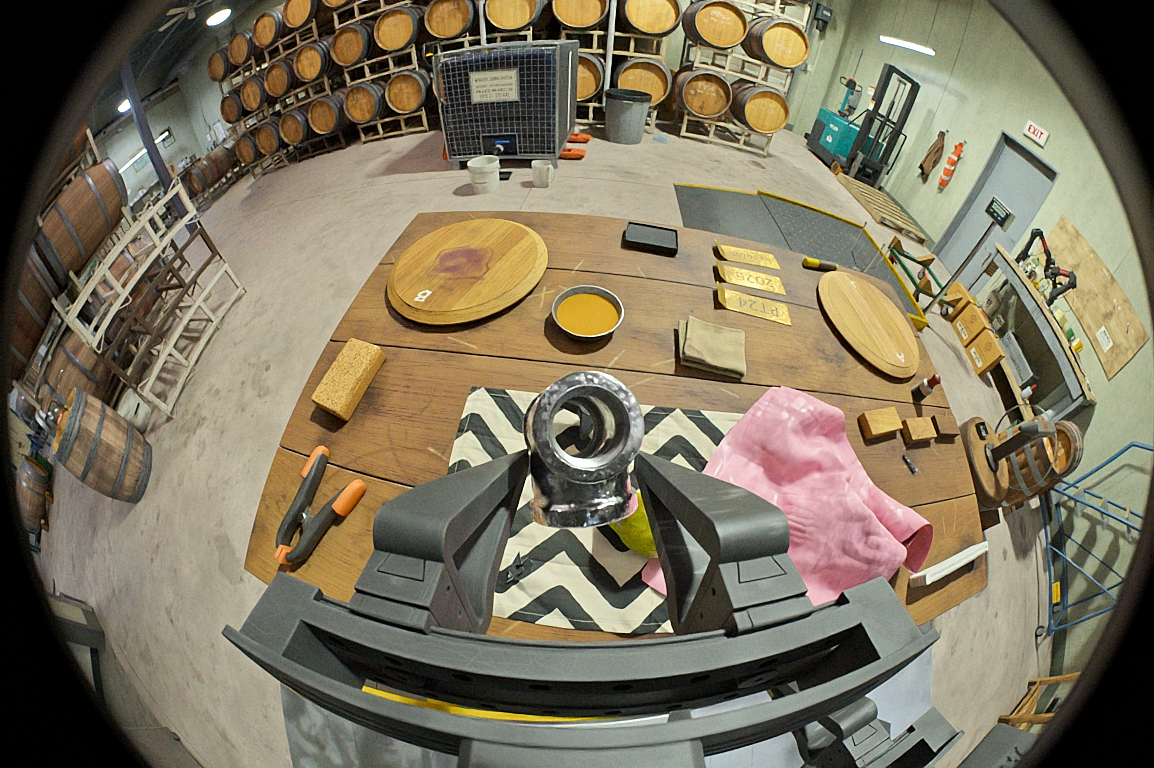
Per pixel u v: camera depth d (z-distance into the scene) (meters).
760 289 0.546
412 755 0.193
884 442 0.387
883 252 2.152
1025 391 1.172
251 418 1.133
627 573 0.295
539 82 1.852
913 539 0.255
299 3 1.198
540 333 0.461
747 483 0.342
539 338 0.456
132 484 0.615
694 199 2.291
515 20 2.142
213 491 0.891
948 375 1.545
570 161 2.610
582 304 0.478
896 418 0.391
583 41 3.501
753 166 3.022
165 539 0.649
